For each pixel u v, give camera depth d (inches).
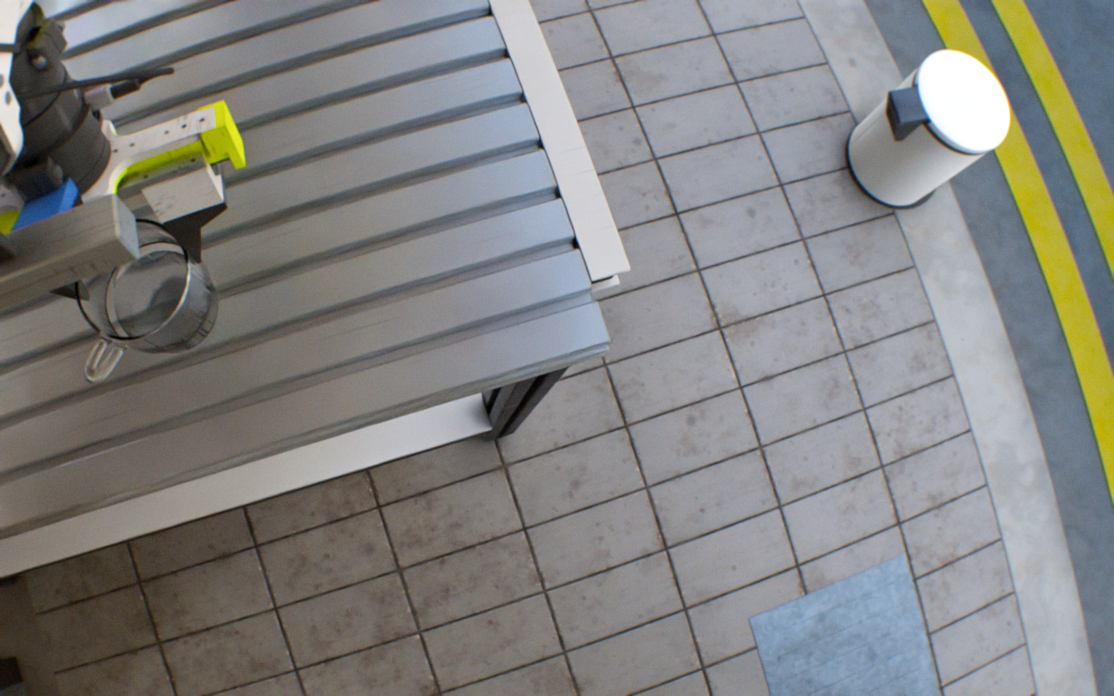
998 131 43.88
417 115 24.24
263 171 24.51
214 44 24.76
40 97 14.47
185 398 23.47
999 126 43.90
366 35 24.49
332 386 23.51
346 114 24.25
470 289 23.77
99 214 14.60
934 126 44.15
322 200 24.10
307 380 24.00
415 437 43.79
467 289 23.77
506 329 23.67
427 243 23.89
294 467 43.64
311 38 24.49
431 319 23.69
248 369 23.55
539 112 24.39
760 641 51.89
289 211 24.13
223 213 23.96
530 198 24.50
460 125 24.22
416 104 24.28
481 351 23.61
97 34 24.54
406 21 24.54
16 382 23.51
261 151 24.14
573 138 24.32
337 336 23.64
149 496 43.48
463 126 24.22
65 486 23.24
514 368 23.57
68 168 15.71
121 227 14.65
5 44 12.28
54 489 23.23
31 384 23.50
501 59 24.92
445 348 23.61
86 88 15.99
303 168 24.09
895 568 52.30
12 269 14.51
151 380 23.52
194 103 24.29
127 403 23.46
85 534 43.28
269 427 23.41
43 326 23.66
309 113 24.25
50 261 14.50
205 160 17.34
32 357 24.05
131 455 23.33
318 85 24.34
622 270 23.95
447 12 24.57
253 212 23.97
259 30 24.83
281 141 24.17
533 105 24.41
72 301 23.73
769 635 51.92
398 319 23.69
